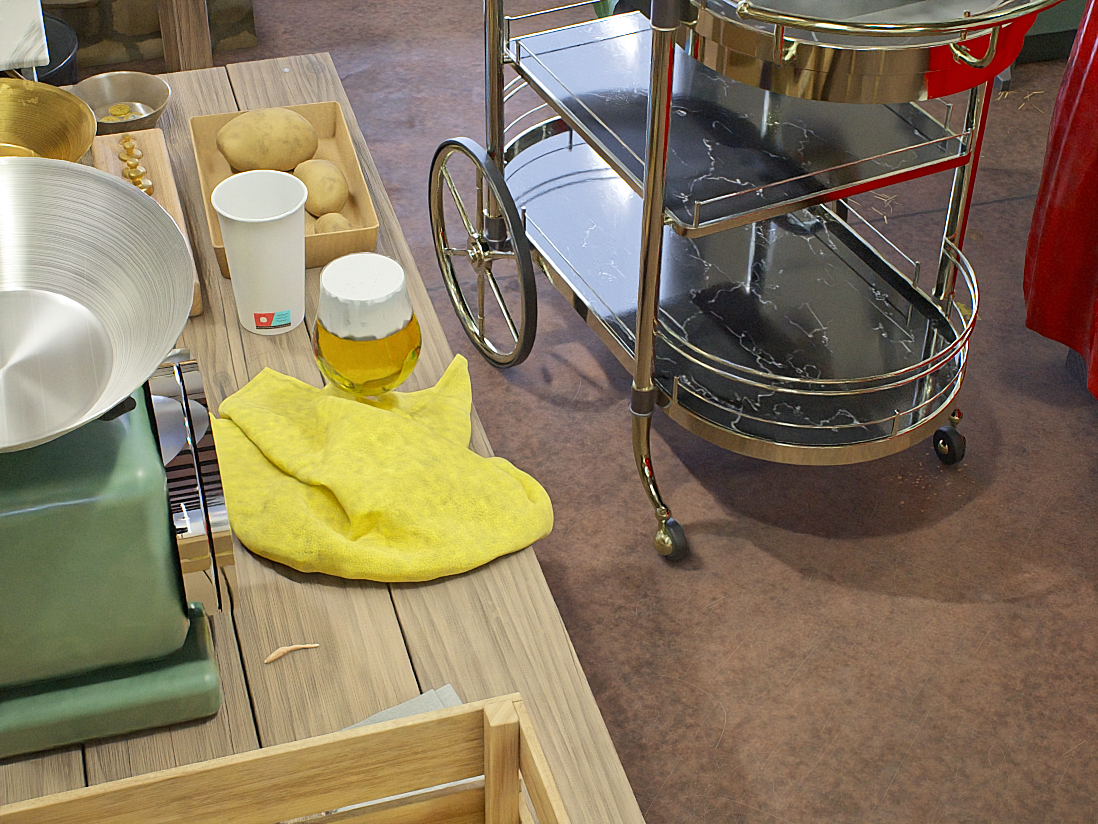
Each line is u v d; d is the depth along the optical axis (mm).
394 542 1495
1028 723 2431
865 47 2091
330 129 2044
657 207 2364
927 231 3377
